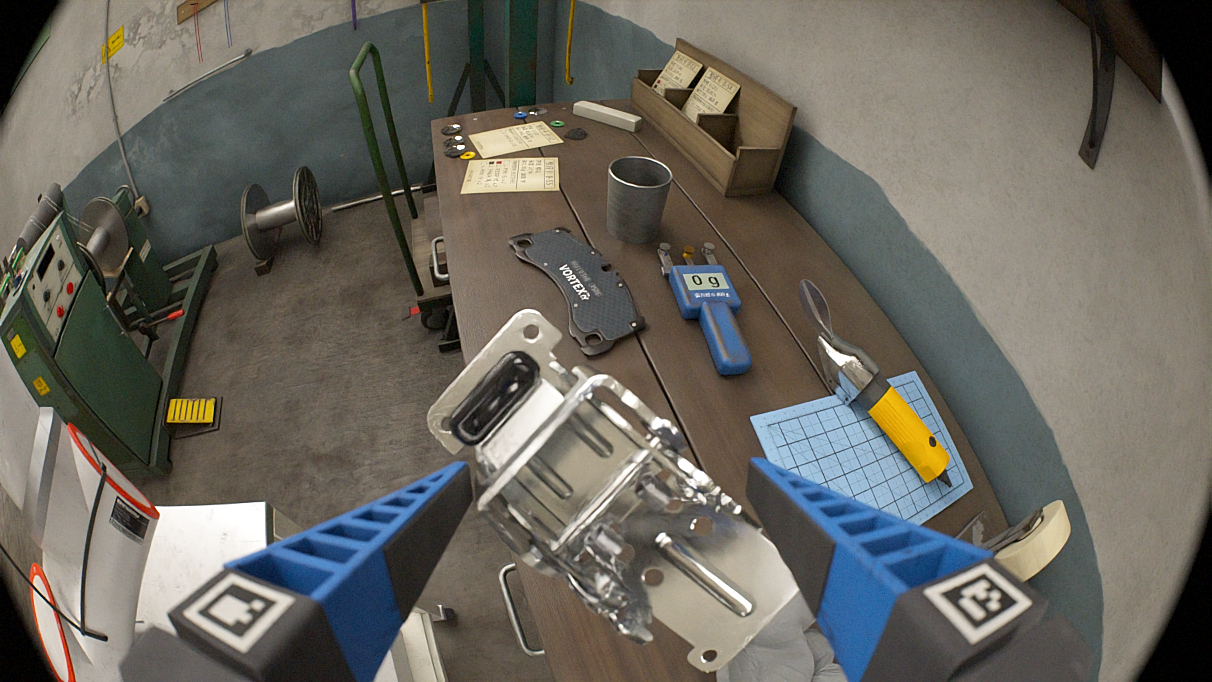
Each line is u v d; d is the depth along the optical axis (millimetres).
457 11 1467
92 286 669
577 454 172
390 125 1267
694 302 503
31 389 372
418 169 2014
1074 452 261
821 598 83
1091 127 149
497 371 142
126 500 150
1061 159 224
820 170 630
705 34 782
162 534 268
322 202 1919
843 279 594
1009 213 328
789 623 279
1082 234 225
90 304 658
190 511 296
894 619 54
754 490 140
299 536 80
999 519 358
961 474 399
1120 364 188
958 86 331
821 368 489
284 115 1488
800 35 551
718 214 658
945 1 277
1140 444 143
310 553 81
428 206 1523
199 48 974
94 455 144
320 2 1164
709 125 717
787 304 549
